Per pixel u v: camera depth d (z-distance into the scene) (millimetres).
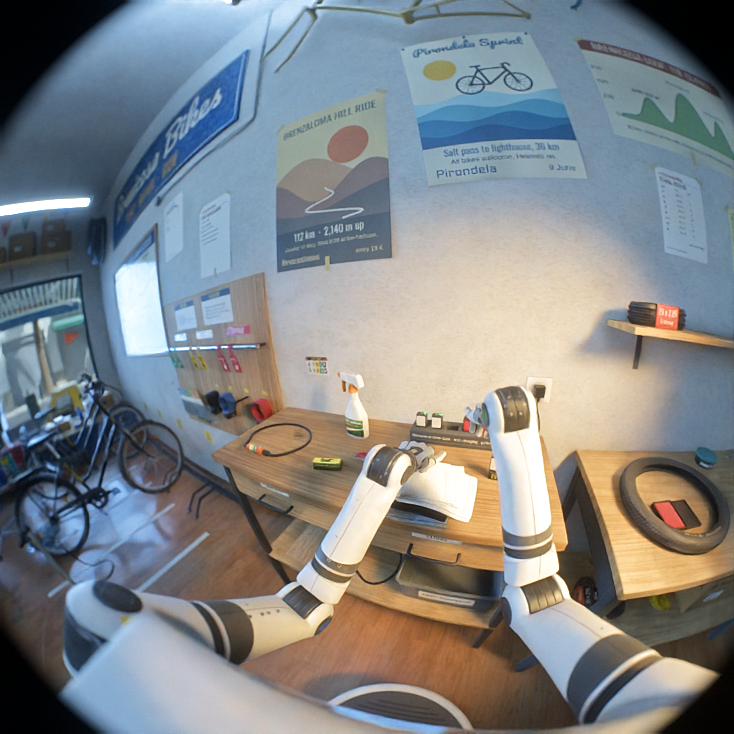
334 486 626
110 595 86
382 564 909
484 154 553
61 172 774
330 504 572
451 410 870
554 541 376
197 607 162
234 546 1266
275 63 597
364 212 760
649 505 395
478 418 469
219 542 1277
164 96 808
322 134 697
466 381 818
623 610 412
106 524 1143
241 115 766
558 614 178
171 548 1142
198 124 853
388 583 817
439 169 621
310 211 828
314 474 677
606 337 588
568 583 663
